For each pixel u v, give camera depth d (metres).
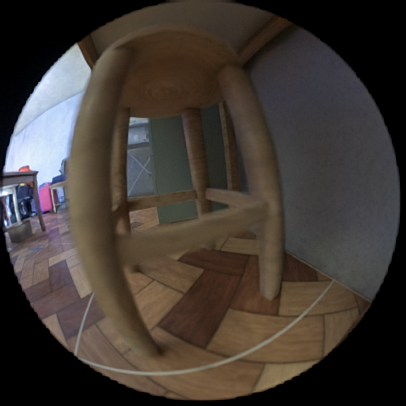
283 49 0.159
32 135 1.104
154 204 0.340
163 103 0.256
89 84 0.065
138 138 2.155
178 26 0.059
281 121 0.306
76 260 0.350
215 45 0.094
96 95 0.073
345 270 0.154
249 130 0.163
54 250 0.378
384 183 0.068
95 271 0.083
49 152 1.501
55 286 0.181
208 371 0.079
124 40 0.057
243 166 0.554
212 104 0.289
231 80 0.148
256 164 0.174
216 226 0.139
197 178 0.359
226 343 0.132
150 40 0.070
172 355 0.110
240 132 0.179
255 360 0.085
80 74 0.959
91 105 0.073
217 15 0.102
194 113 0.308
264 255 0.204
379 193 0.083
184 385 0.051
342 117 0.129
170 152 0.541
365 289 0.075
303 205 0.297
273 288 0.201
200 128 0.326
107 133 0.085
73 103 1.476
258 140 0.157
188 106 0.291
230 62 0.131
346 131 0.134
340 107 0.122
